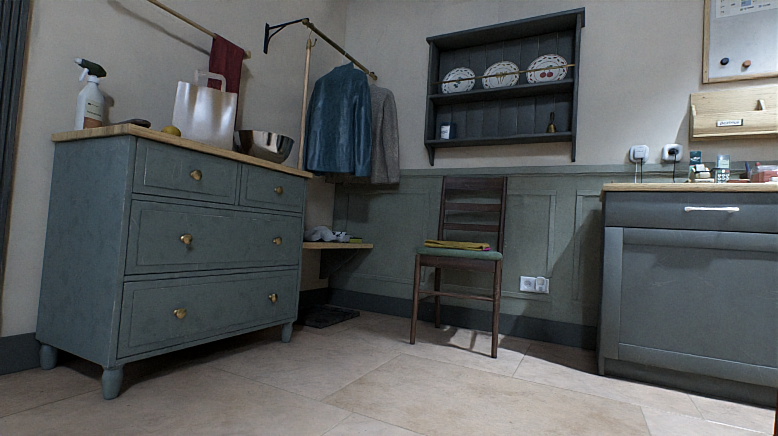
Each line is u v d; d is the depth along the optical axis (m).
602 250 1.691
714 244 1.429
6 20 1.192
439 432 1.040
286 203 1.691
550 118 2.074
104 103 1.378
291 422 1.042
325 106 2.318
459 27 2.448
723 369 1.393
